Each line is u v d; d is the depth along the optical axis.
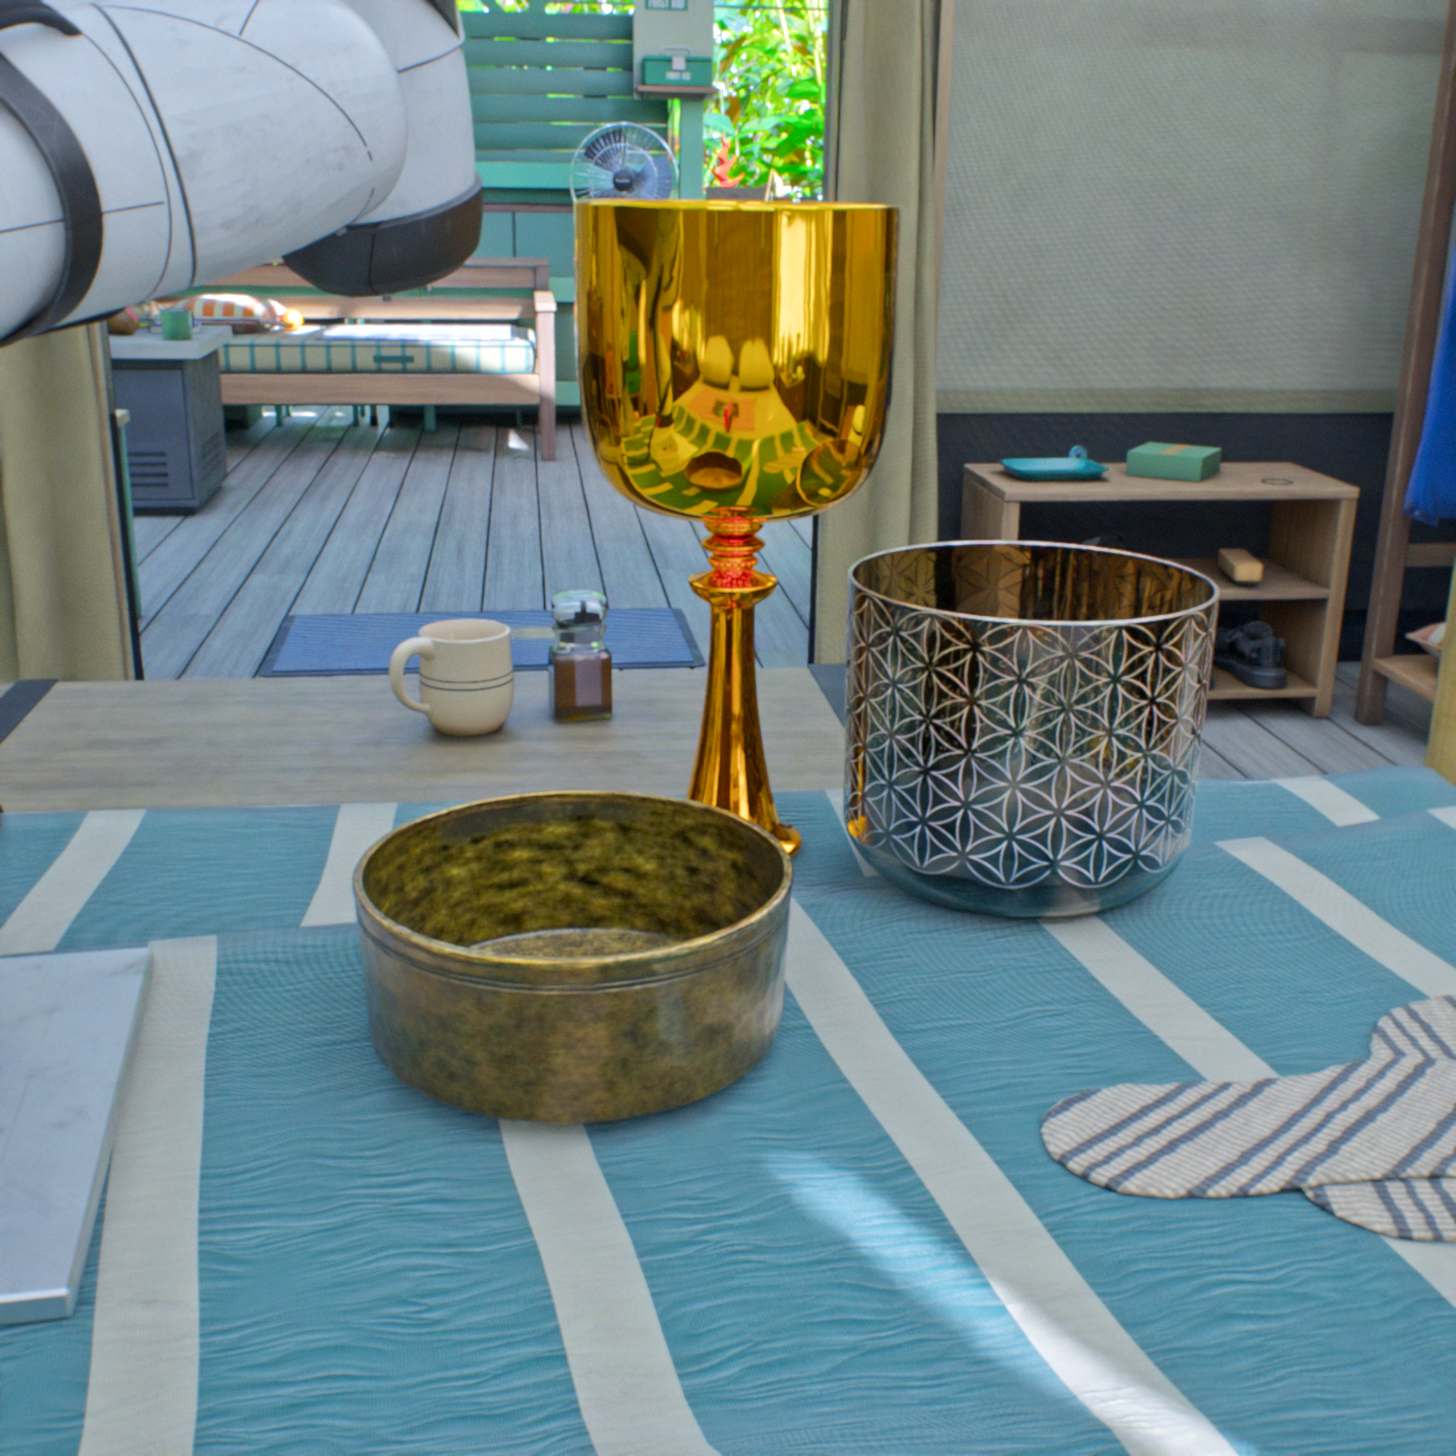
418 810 1.086
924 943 0.904
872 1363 0.580
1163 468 3.112
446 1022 0.697
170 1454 0.533
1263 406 3.349
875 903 0.952
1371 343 3.341
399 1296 0.612
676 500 0.903
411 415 7.038
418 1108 0.736
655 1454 0.524
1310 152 3.212
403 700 1.549
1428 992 0.858
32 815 1.071
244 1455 0.533
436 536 4.705
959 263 3.192
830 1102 0.746
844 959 0.884
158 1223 0.653
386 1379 0.568
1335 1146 0.703
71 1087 0.723
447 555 4.468
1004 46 3.088
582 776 1.483
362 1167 0.692
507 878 0.862
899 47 2.860
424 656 1.555
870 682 0.915
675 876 0.861
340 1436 0.541
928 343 2.977
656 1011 0.692
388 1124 0.724
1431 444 2.904
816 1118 0.733
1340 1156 0.696
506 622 3.773
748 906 0.829
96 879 0.974
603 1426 0.544
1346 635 3.551
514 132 6.405
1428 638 3.023
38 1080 0.729
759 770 1.006
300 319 6.154
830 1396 0.560
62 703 1.664
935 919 0.933
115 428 3.101
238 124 0.637
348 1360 0.577
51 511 2.932
